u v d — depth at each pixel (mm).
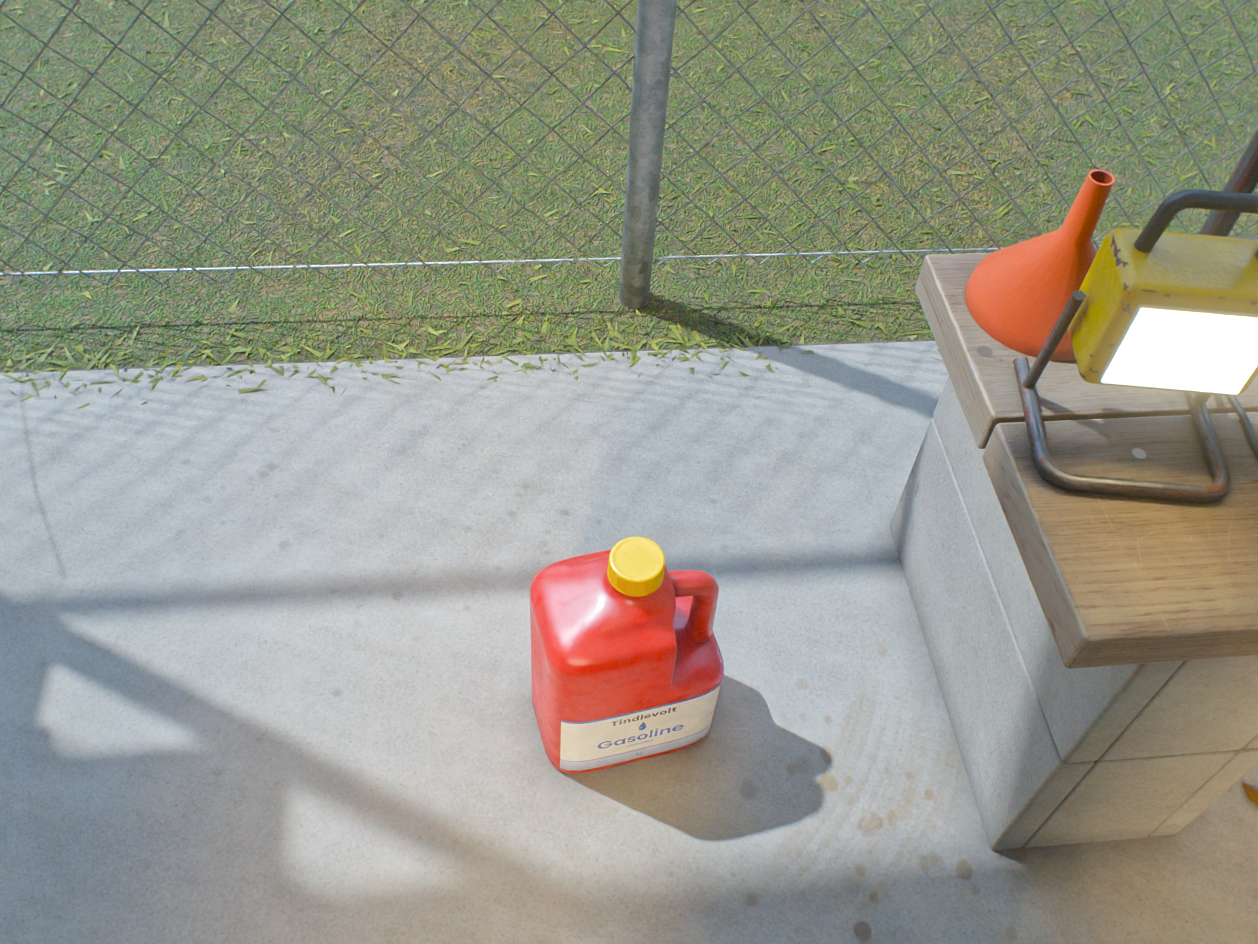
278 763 1088
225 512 1272
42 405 1356
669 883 1036
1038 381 875
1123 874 1067
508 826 1061
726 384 1444
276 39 1894
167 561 1226
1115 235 748
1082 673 884
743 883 1040
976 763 1096
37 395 1361
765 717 1149
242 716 1116
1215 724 894
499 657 1175
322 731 1111
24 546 1227
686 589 975
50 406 1356
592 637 940
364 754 1099
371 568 1236
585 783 1093
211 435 1342
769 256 1516
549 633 953
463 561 1248
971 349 893
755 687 1170
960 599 1115
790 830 1075
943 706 1169
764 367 1468
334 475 1314
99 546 1233
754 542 1288
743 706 1155
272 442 1340
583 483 1328
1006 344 897
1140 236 731
